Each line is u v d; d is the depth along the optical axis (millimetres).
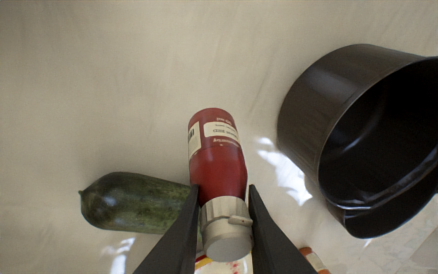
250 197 147
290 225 432
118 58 230
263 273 118
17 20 199
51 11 203
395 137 351
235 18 249
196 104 275
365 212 478
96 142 257
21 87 218
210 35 248
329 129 241
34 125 233
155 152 284
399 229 554
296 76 303
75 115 240
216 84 272
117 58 230
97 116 246
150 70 243
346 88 246
